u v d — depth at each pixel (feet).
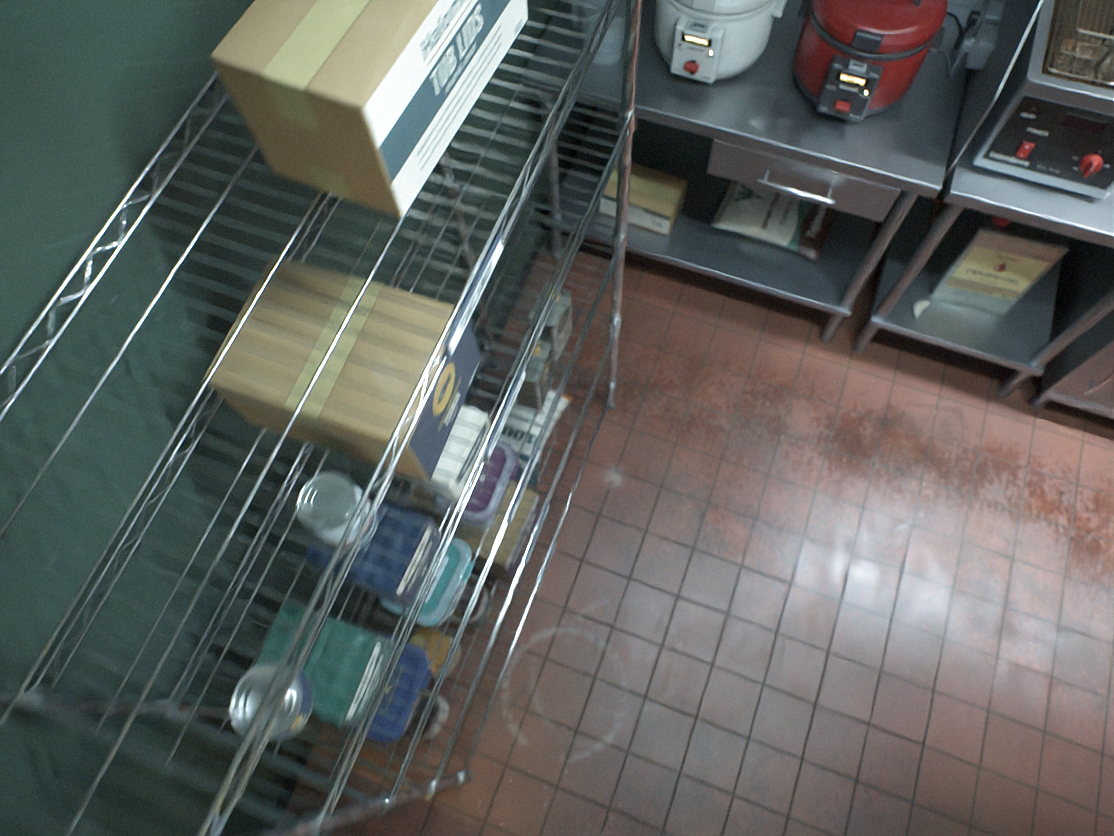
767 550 7.595
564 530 7.735
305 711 3.099
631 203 7.950
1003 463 7.863
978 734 6.893
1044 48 5.172
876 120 6.099
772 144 6.063
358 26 2.416
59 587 3.284
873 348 8.411
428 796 5.179
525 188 2.921
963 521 7.644
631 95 4.200
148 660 4.088
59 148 2.615
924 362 8.328
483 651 7.305
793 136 6.060
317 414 3.154
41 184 2.594
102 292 2.994
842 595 7.404
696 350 8.465
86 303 2.937
